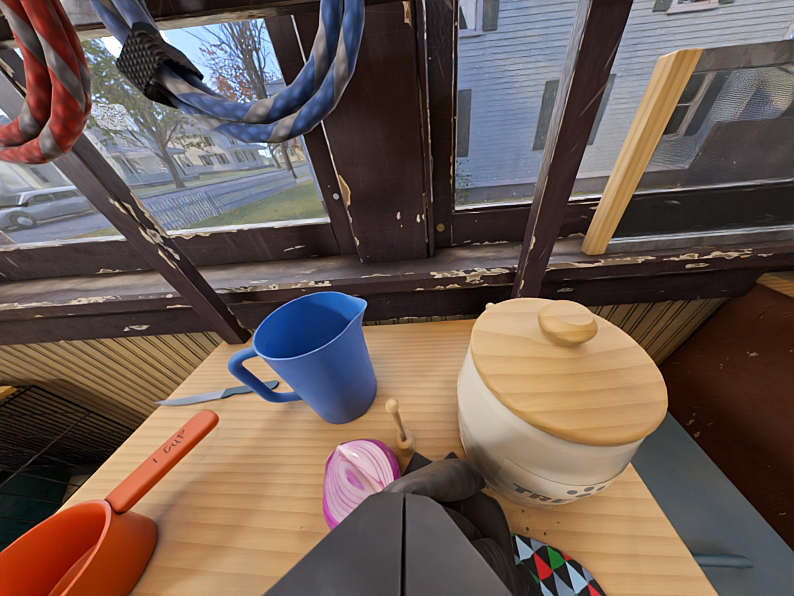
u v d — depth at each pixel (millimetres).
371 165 318
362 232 380
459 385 197
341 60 129
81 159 223
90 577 154
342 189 337
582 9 173
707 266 364
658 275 413
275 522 203
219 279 413
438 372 321
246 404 303
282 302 443
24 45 126
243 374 220
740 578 317
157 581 180
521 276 320
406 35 241
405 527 76
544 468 132
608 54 182
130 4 120
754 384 452
